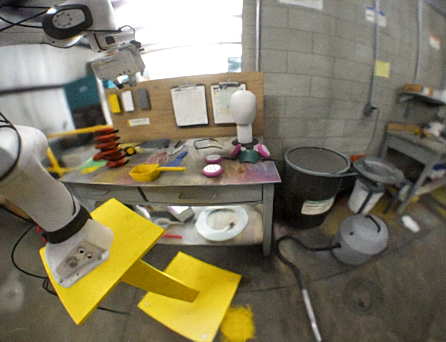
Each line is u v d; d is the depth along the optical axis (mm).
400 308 375
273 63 949
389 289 526
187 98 823
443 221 929
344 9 761
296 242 1009
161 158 635
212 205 570
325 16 792
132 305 378
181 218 943
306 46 909
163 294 350
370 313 409
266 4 715
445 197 1259
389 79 1103
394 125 1330
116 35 181
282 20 792
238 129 839
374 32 869
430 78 1134
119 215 327
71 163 1367
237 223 1017
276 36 851
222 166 609
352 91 1127
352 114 1235
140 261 306
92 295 94
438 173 1434
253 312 505
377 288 557
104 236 221
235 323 429
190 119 889
